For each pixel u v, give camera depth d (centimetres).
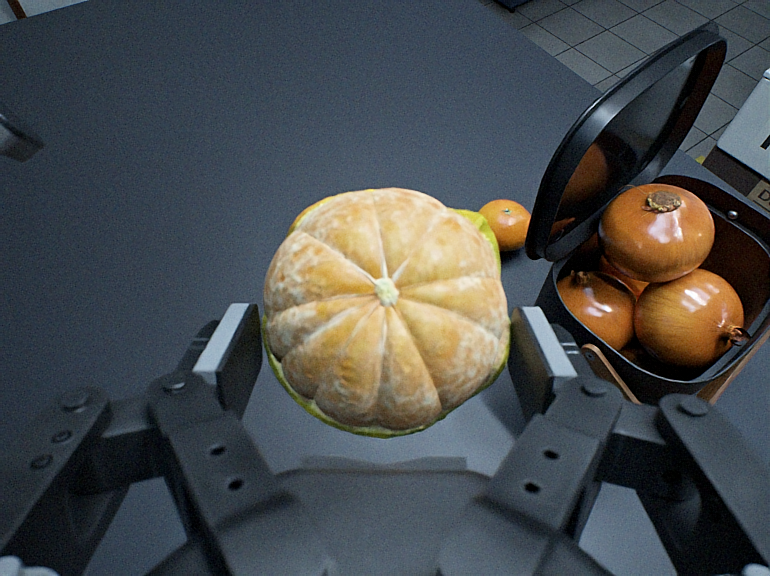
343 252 13.4
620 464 11.5
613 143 36.7
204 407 11.0
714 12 218.3
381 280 13.3
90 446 10.4
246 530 7.4
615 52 201.3
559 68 78.0
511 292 56.4
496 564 7.0
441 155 67.4
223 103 71.6
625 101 31.4
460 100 73.4
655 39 206.7
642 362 45.1
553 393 12.4
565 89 75.3
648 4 220.2
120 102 71.1
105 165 64.8
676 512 11.1
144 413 11.5
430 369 13.3
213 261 57.5
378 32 81.6
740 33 210.5
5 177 63.2
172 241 58.8
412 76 76.0
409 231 13.5
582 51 201.1
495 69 77.4
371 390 13.4
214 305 54.5
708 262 49.9
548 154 68.1
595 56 199.6
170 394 11.3
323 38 80.3
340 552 8.1
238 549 7.1
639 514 44.7
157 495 44.4
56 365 50.5
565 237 41.7
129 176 63.9
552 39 204.8
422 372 13.2
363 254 13.2
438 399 14.0
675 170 67.1
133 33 79.6
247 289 55.7
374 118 70.9
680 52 33.9
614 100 31.5
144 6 83.5
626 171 42.6
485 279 14.1
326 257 13.4
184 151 66.5
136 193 62.5
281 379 15.5
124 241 58.6
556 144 69.1
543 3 218.5
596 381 11.7
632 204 39.5
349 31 81.5
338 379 13.3
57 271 56.2
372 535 8.3
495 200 57.9
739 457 9.9
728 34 209.9
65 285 55.3
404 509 8.8
